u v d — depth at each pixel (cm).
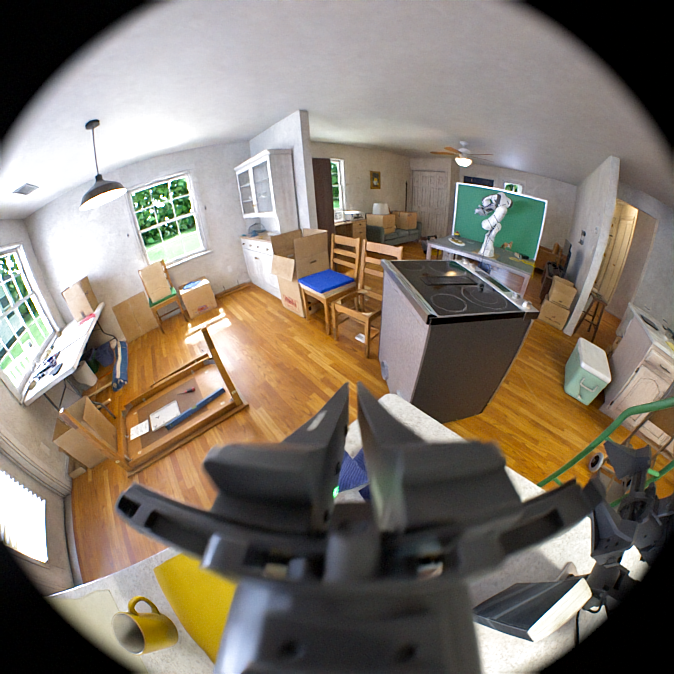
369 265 403.9
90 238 166.8
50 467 68.0
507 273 377.0
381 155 432.4
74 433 87.5
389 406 54.9
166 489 105.8
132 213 199.4
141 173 178.4
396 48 57.8
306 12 28.6
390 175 482.5
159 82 50.5
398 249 177.0
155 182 203.9
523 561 19.4
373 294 215.4
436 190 501.2
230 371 199.2
